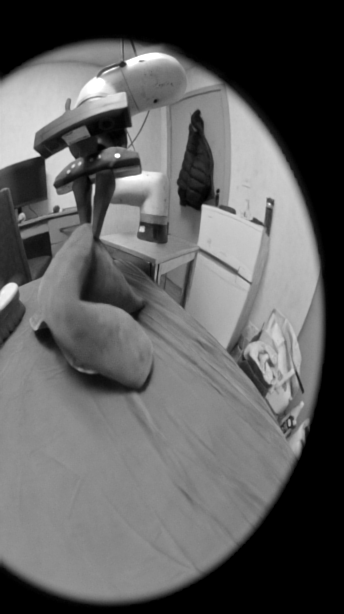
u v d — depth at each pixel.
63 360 0.176
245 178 0.558
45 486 0.079
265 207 0.491
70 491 0.080
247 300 0.631
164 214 0.517
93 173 0.152
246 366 0.468
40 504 0.067
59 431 0.115
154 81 0.083
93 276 0.157
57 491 0.078
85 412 0.129
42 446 0.104
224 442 0.093
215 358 0.169
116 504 0.076
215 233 0.697
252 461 0.066
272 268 0.582
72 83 0.569
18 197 0.925
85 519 0.065
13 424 0.113
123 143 0.154
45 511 0.064
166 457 0.098
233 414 0.110
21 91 0.407
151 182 0.456
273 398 0.479
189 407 0.127
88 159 0.145
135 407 0.133
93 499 0.078
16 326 0.222
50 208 1.223
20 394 0.139
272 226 0.485
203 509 0.059
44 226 0.990
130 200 0.528
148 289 0.295
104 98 0.074
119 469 0.094
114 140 0.147
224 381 0.140
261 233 0.402
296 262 0.344
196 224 1.249
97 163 0.141
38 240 1.262
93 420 0.124
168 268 0.484
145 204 0.515
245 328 0.935
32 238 1.224
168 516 0.064
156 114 0.997
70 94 0.648
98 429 0.118
